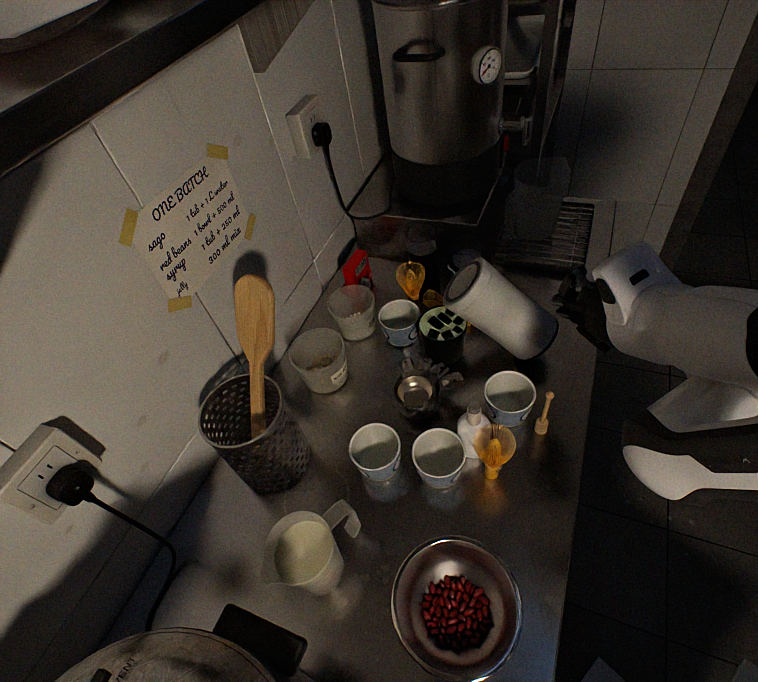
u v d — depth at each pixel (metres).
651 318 0.464
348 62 0.987
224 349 0.794
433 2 0.708
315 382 0.849
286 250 0.910
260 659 0.409
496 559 0.596
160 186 0.608
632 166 1.595
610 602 1.293
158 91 0.578
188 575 0.705
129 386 0.626
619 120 1.502
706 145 1.464
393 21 0.757
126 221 0.570
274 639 0.458
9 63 0.308
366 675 0.592
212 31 0.362
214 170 0.689
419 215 1.001
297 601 0.659
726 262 2.038
